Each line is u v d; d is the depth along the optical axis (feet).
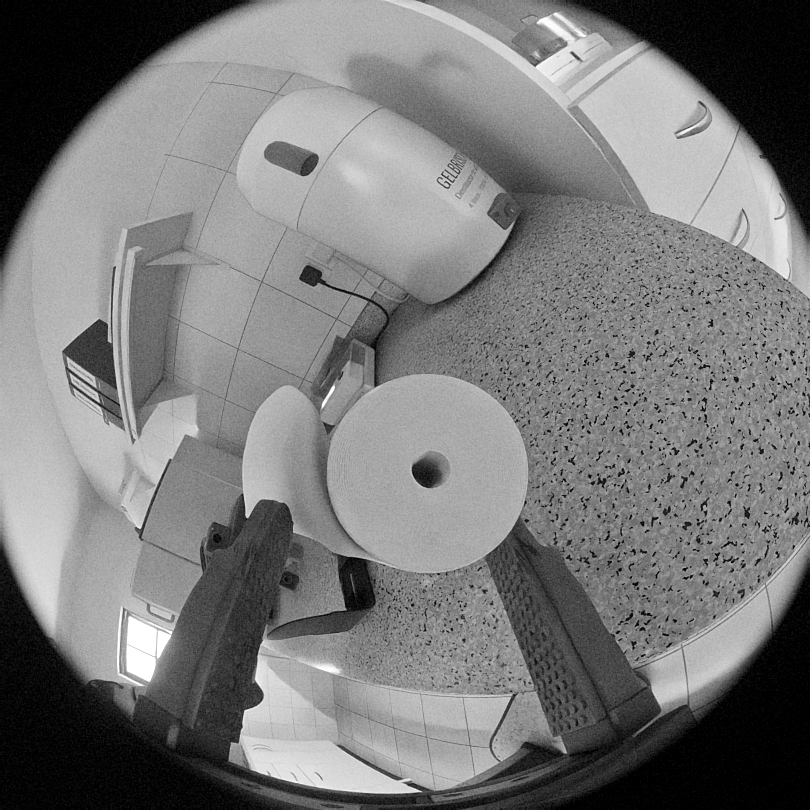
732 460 0.189
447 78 0.476
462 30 0.181
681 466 0.274
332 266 1.684
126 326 1.022
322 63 0.529
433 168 0.743
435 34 0.225
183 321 1.736
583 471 0.439
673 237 0.343
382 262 1.050
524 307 0.764
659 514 0.278
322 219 0.865
